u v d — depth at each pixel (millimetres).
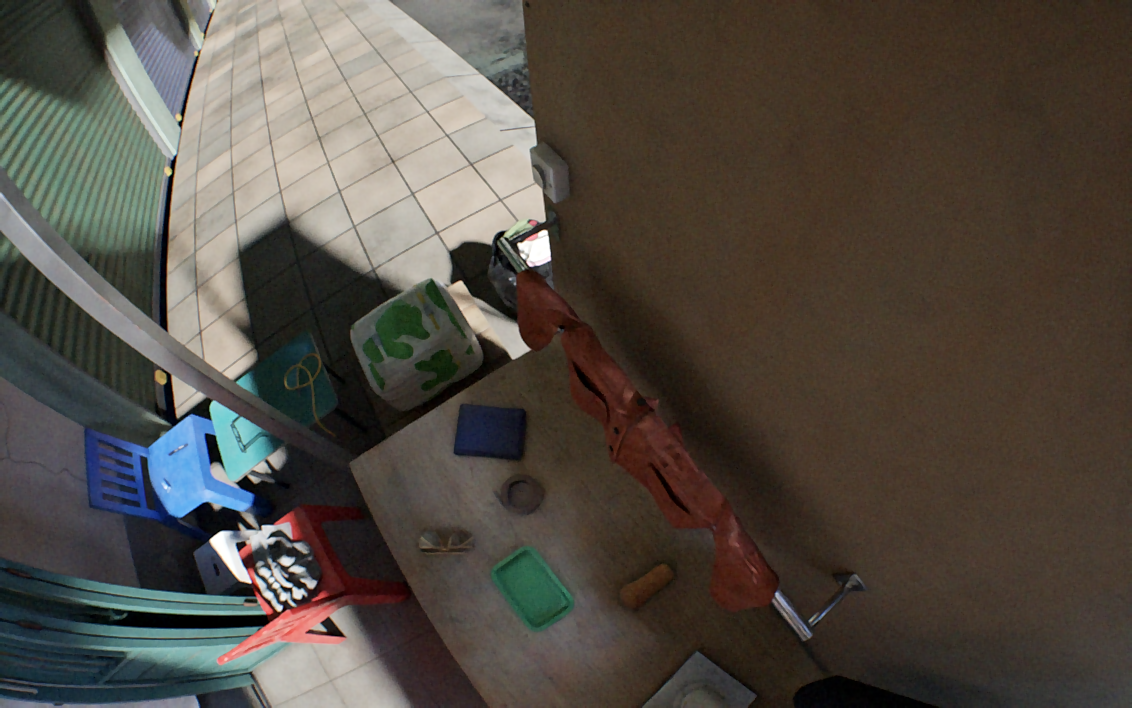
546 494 1065
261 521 1644
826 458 486
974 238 214
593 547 1012
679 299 600
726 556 594
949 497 328
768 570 561
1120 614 152
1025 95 138
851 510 487
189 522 1519
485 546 1005
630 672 879
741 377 567
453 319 1594
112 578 838
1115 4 59
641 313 734
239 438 1410
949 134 193
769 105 300
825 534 573
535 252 1755
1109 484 166
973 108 170
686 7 299
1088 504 186
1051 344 190
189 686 901
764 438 596
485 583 965
